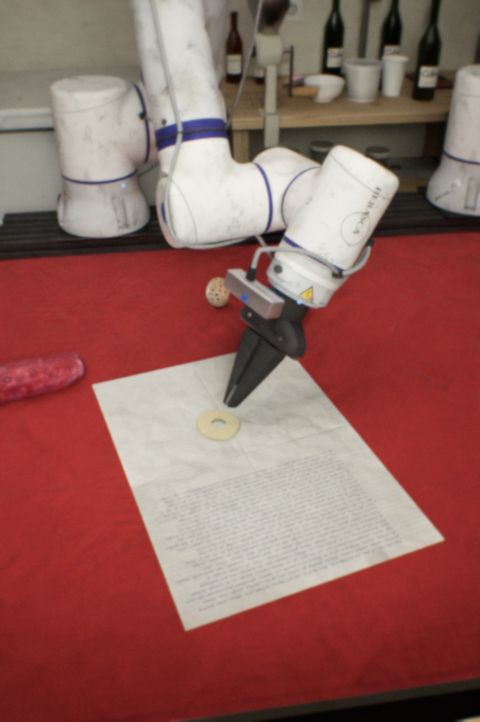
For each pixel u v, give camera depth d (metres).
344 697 0.665
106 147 1.332
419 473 0.917
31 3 2.267
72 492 0.887
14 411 1.023
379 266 1.413
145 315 1.251
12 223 1.511
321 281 0.883
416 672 0.685
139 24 0.884
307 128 2.664
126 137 1.337
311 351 1.156
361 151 2.753
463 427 0.995
